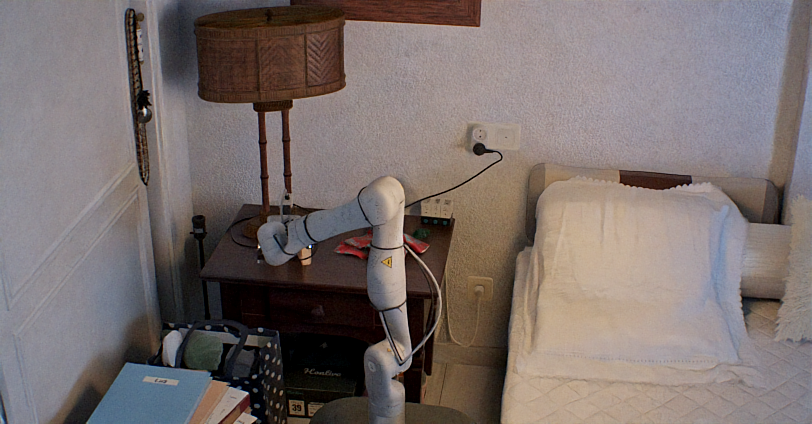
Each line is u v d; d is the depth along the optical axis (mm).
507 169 3313
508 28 3115
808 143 3071
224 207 3497
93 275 2788
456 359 3630
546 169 3191
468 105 3237
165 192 3214
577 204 2886
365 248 3120
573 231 2835
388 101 3263
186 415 2551
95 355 2828
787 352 2749
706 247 2795
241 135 3374
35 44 2347
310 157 3378
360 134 3323
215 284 3634
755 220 3158
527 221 3273
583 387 2608
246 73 2930
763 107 3119
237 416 2679
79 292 2701
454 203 3387
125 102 2920
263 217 3226
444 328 3596
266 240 2540
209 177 3455
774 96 3099
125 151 2959
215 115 3355
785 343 2789
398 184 2441
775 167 3197
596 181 3079
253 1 3173
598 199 2889
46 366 2520
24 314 2388
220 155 3415
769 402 2547
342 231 2457
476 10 3072
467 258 3468
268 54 2922
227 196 3477
